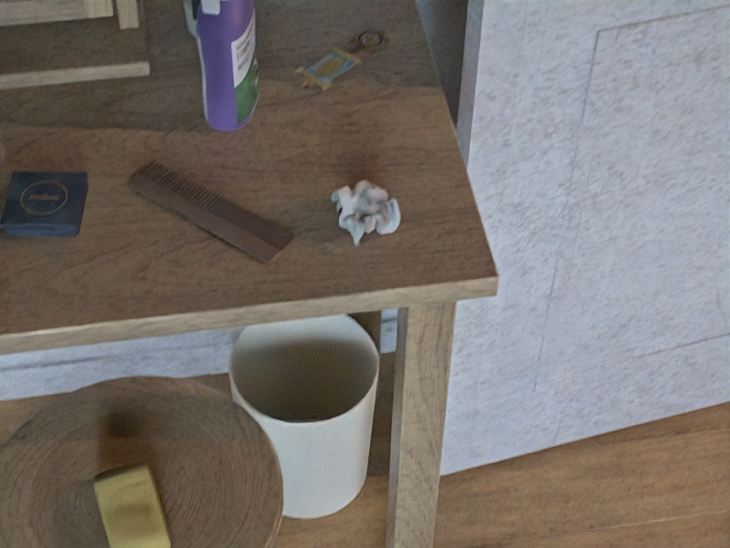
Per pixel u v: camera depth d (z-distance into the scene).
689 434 2.075
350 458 1.883
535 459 2.041
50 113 1.416
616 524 1.971
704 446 2.061
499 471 2.027
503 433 1.972
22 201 1.309
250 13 1.333
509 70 1.443
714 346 1.962
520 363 1.853
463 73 1.475
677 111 1.572
